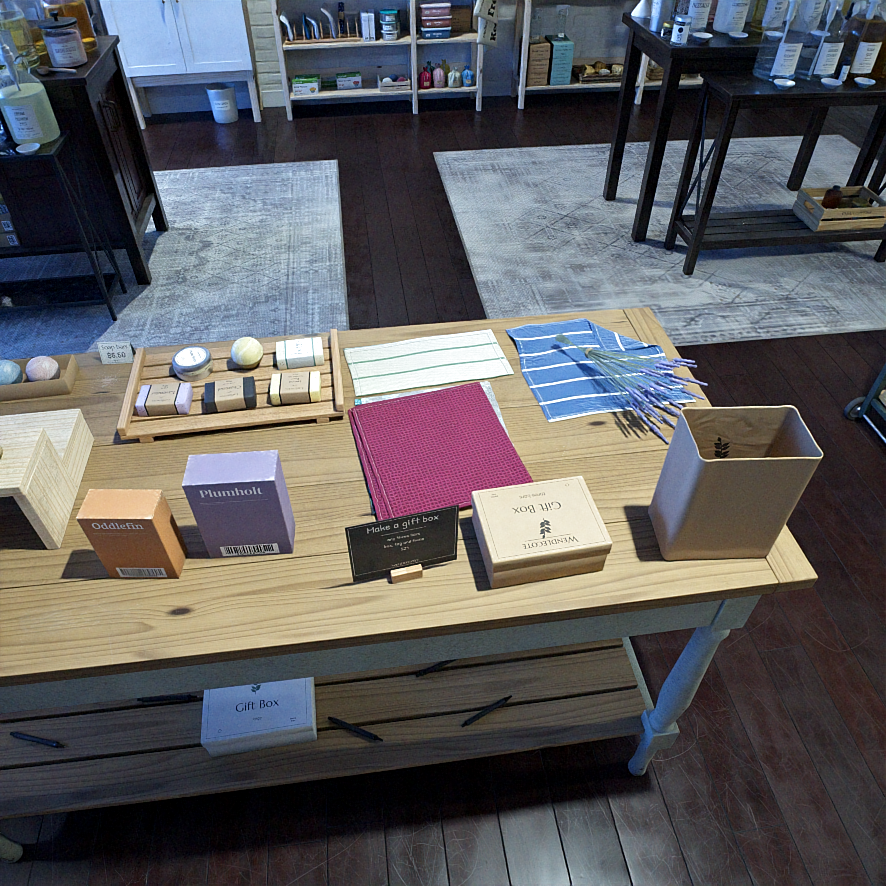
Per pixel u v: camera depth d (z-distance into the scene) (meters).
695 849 1.464
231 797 1.542
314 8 4.396
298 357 1.259
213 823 1.503
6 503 1.068
